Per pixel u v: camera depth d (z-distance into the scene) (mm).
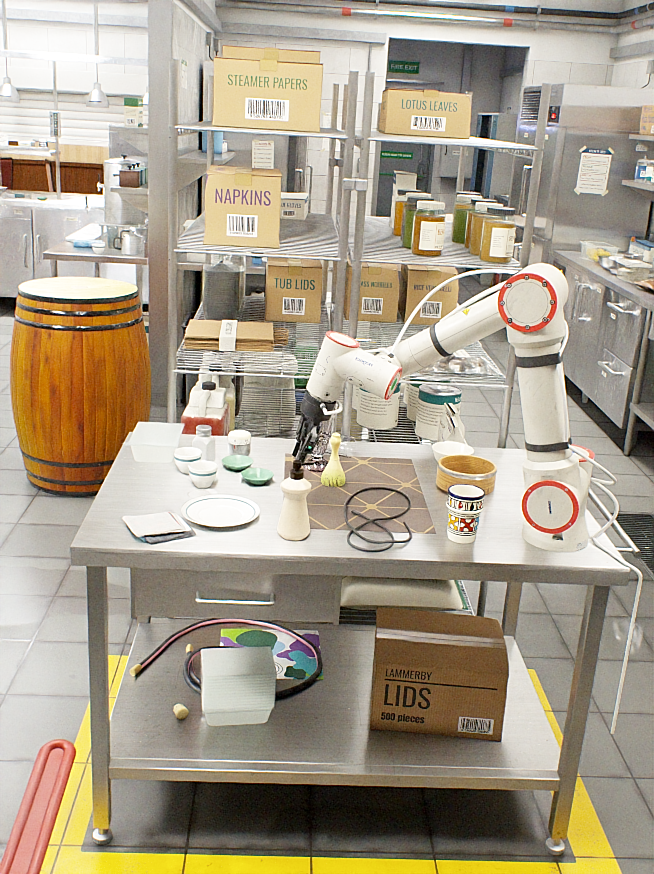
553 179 6583
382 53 7565
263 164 6572
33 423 4088
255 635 2779
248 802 2427
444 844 2327
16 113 7557
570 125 6465
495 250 2632
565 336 1898
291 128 2613
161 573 2023
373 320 3446
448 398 3335
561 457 1923
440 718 2360
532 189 2541
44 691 2827
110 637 3133
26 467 4283
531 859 2296
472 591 3591
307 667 2635
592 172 6571
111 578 3520
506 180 10024
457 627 2505
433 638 2446
